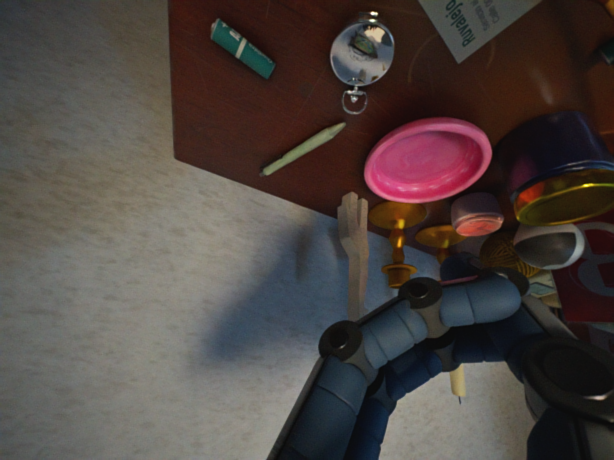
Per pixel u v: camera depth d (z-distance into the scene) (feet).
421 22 0.492
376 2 0.471
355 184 1.059
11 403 0.631
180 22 0.541
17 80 0.875
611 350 2.534
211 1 0.498
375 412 0.260
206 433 0.827
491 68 0.556
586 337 2.221
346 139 0.825
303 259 1.259
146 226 0.946
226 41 0.529
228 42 0.530
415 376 0.278
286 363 1.046
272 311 1.091
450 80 0.596
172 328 0.881
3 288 0.694
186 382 0.848
